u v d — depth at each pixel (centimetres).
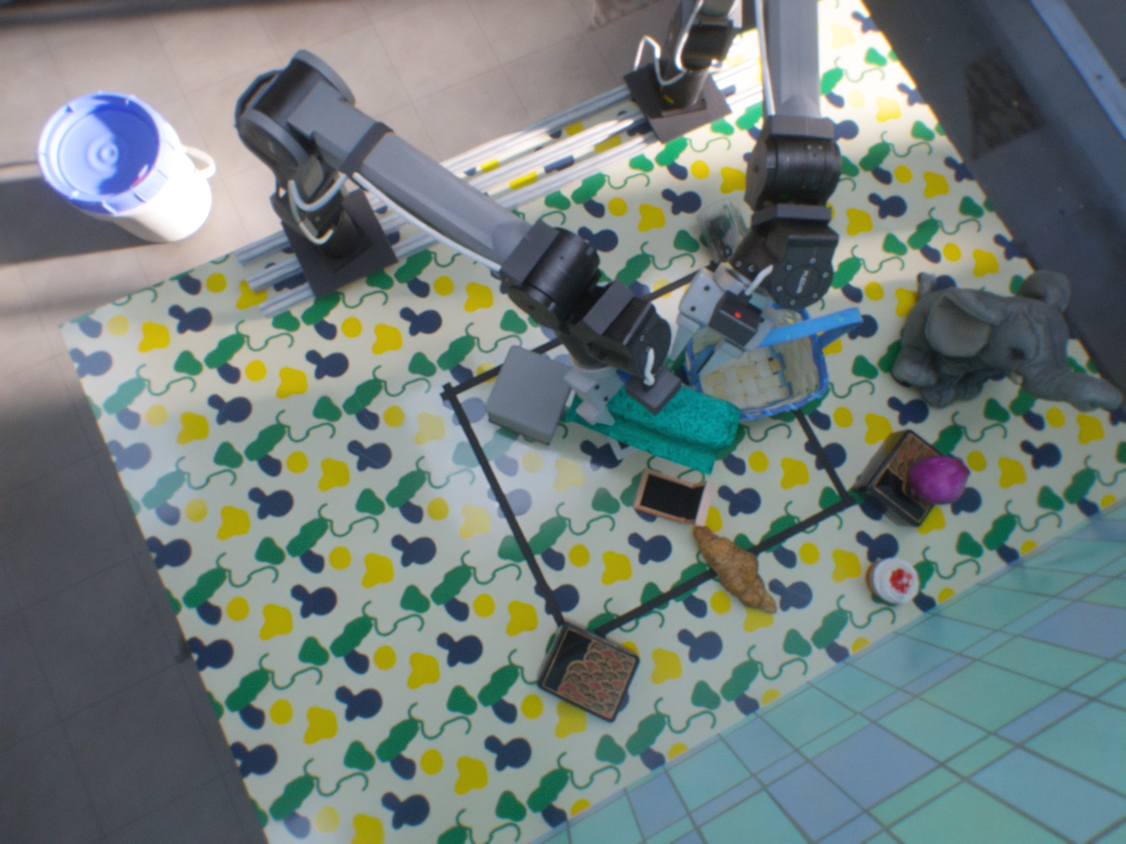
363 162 52.0
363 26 186.6
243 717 84.7
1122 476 96.8
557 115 99.8
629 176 100.9
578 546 90.8
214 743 152.2
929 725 66.7
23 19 181.3
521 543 90.4
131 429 90.3
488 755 85.5
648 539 91.5
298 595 87.7
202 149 177.5
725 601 90.6
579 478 92.4
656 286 98.0
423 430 92.4
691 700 88.1
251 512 89.2
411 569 89.1
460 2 189.6
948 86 193.4
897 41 195.2
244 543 88.5
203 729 152.6
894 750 65.6
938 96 192.7
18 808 147.8
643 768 86.2
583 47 189.2
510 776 85.2
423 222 54.4
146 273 170.7
